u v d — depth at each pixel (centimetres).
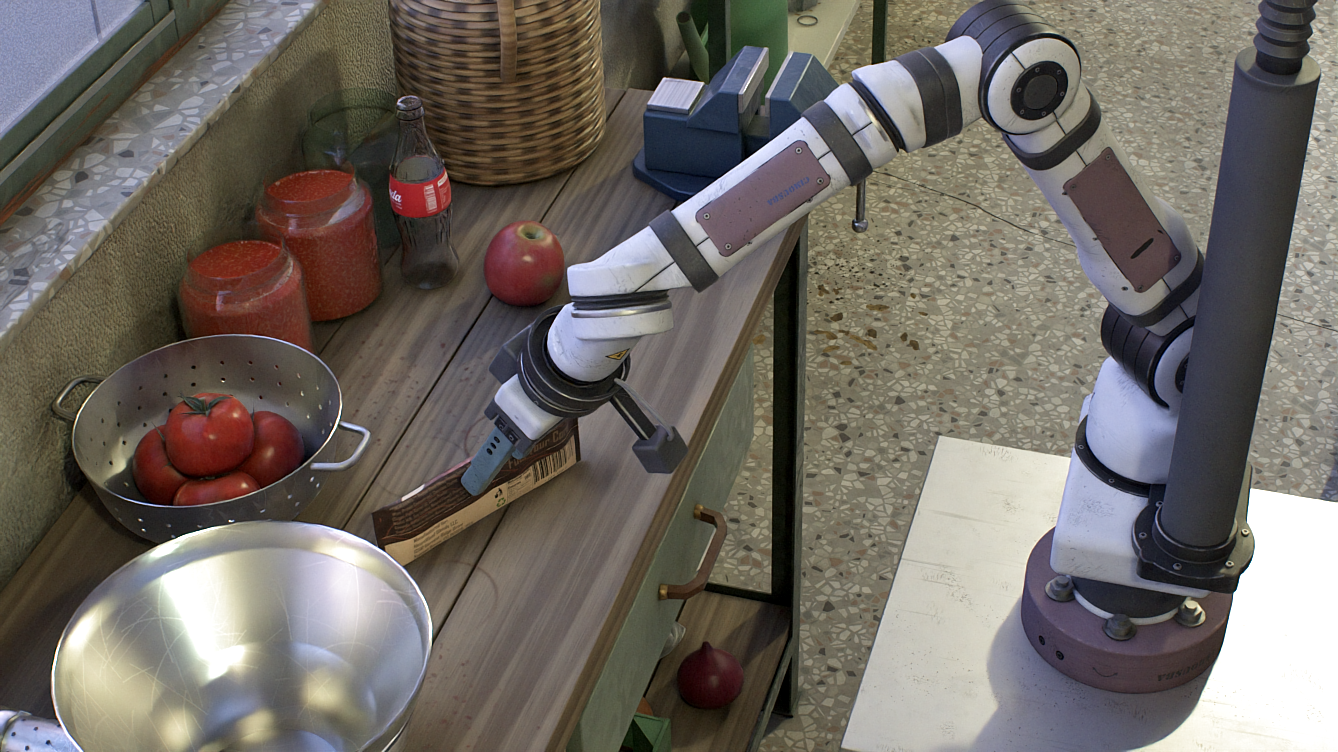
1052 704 148.9
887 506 262.0
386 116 189.8
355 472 146.9
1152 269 128.8
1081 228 126.1
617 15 261.1
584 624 133.5
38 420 140.5
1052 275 304.3
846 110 114.1
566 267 168.0
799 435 207.0
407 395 154.3
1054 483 169.7
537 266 159.9
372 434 150.5
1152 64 358.8
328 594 97.0
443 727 126.2
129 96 153.6
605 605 135.0
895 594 159.2
